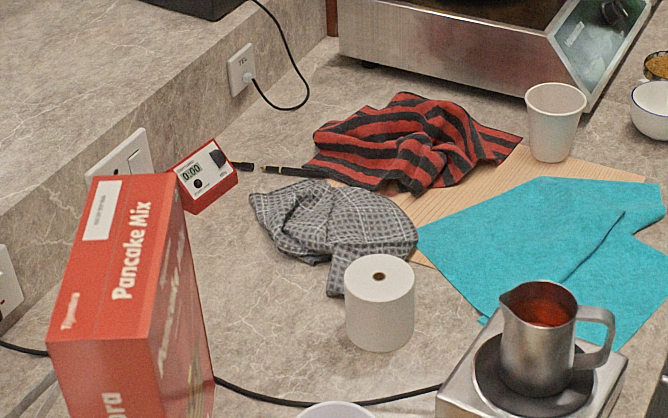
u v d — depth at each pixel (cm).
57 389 102.7
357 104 145.4
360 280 103.7
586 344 98.7
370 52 148.8
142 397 73.9
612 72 143.3
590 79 137.0
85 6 143.5
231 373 104.8
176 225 84.1
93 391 73.4
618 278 113.1
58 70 129.2
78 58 131.5
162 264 77.1
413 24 141.9
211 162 128.1
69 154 113.8
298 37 153.6
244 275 116.9
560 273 112.3
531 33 133.2
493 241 119.2
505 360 92.6
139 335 69.9
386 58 147.9
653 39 156.7
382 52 147.6
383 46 146.9
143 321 71.0
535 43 133.7
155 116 125.4
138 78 126.7
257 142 138.7
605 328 107.2
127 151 120.6
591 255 116.0
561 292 91.8
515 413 91.6
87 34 136.7
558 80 135.3
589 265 114.6
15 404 102.7
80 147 114.8
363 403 99.8
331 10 158.8
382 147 129.8
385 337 104.6
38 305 114.4
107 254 77.0
